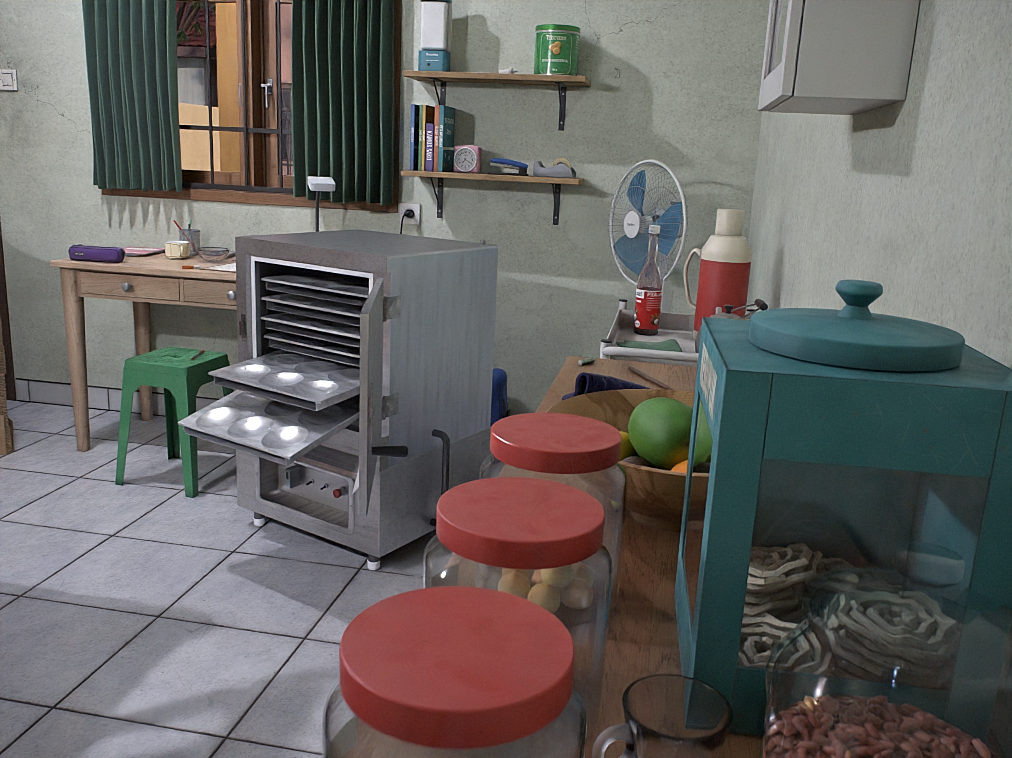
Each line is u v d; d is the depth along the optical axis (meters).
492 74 3.136
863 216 1.296
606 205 3.361
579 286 3.450
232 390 3.248
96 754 1.763
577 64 3.162
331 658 2.133
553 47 3.097
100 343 3.909
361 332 1.816
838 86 1.117
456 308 2.630
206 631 2.224
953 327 0.844
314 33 3.377
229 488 3.149
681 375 1.602
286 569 2.569
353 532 2.557
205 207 3.670
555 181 3.179
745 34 3.135
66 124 3.703
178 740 1.815
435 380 2.605
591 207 3.373
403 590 2.479
